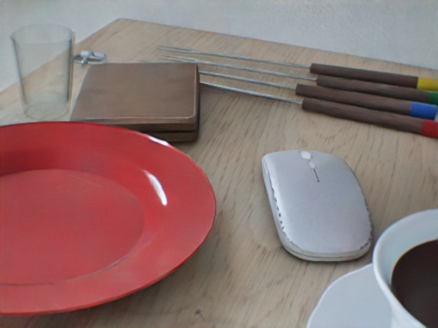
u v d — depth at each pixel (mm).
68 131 484
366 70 632
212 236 417
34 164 463
